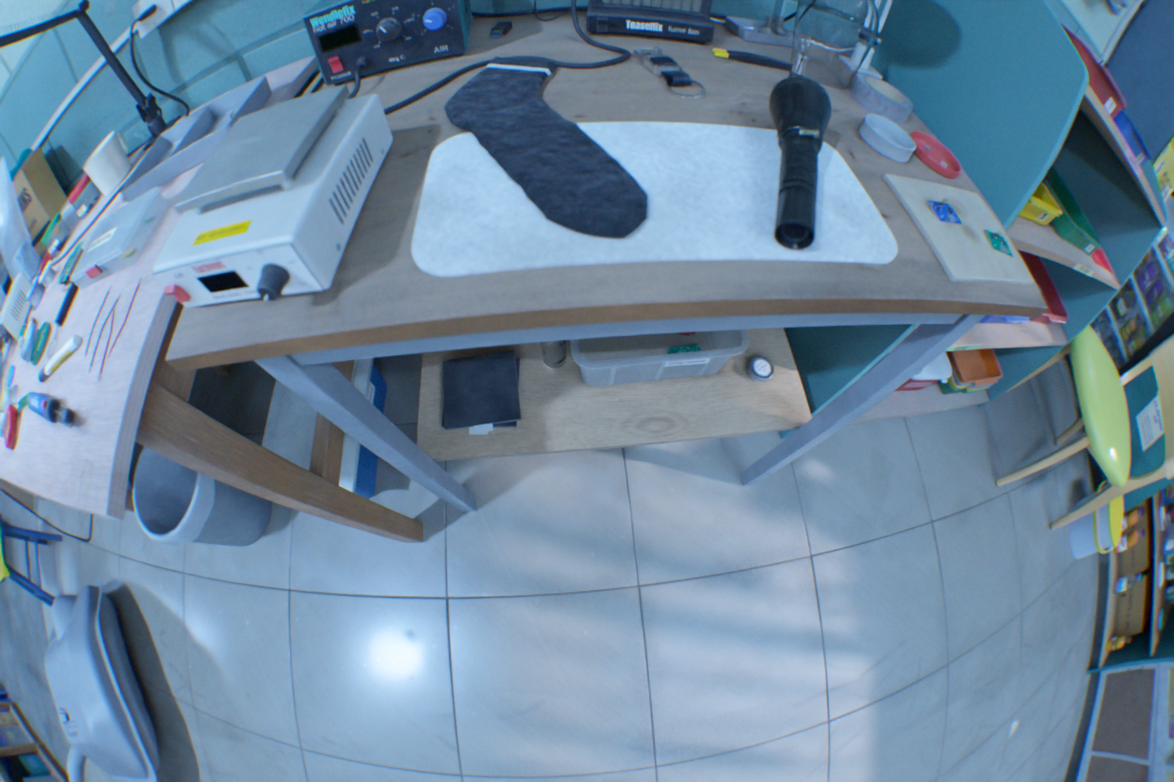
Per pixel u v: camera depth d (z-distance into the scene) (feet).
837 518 2.890
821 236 0.782
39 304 0.873
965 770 1.636
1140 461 1.537
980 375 2.979
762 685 2.410
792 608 2.633
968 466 3.002
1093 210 1.252
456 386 2.223
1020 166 0.815
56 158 0.868
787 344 2.392
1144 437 1.486
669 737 2.287
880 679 2.322
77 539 2.549
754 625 2.599
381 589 2.715
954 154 1.156
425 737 2.273
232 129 0.696
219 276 0.632
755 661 2.489
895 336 1.798
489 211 0.801
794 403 2.232
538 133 0.877
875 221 0.814
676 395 2.258
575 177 0.804
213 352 0.694
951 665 2.257
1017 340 1.943
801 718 2.271
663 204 0.807
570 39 1.218
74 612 1.531
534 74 1.034
